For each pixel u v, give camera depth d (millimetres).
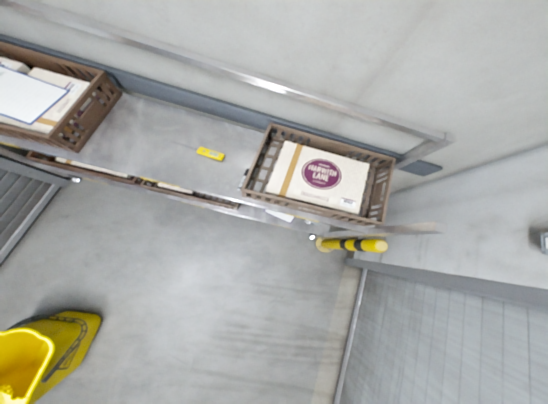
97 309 1433
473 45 511
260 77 682
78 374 1327
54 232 1509
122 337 1416
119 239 1570
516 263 711
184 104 998
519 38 477
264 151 1013
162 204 1691
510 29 465
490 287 751
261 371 1504
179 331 1482
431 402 934
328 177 946
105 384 1337
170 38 684
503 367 761
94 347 1376
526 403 678
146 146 918
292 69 695
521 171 806
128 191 1672
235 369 1480
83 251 1509
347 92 737
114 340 1404
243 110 942
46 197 1507
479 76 580
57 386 1295
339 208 914
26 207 1413
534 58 509
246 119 1004
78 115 865
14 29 801
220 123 1012
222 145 983
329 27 544
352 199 937
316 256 1798
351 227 987
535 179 753
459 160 976
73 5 647
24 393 1118
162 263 1577
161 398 1367
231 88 849
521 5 424
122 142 904
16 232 1408
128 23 665
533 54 501
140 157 901
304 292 1702
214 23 603
